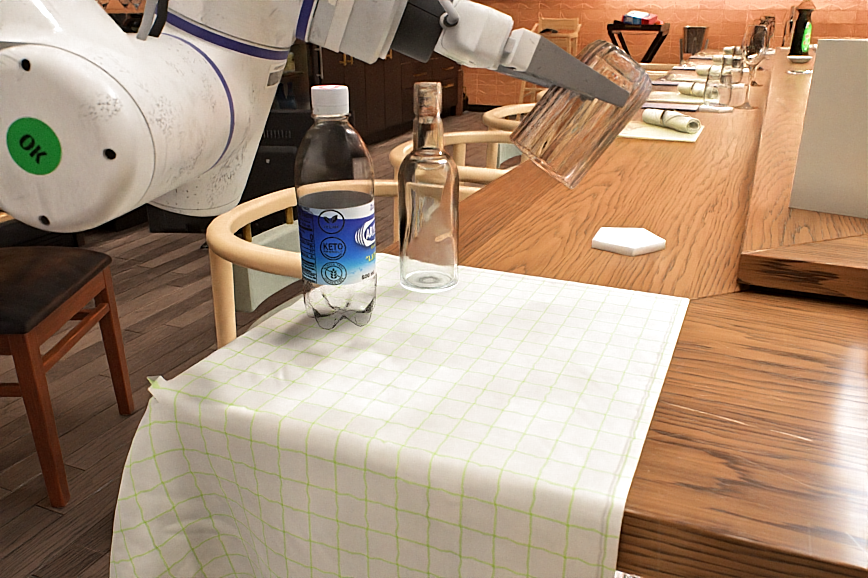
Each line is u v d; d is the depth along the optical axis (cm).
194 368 62.8
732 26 626.6
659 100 222.9
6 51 37.0
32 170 38.6
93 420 199.1
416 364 63.7
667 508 45.9
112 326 190.0
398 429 53.9
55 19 38.8
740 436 53.5
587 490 47.2
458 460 50.4
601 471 49.2
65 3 39.5
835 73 87.5
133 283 294.7
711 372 62.6
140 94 39.6
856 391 59.6
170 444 60.0
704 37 599.6
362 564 55.6
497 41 49.6
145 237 351.5
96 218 39.6
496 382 60.7
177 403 58.7
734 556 44.0
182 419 58.8
